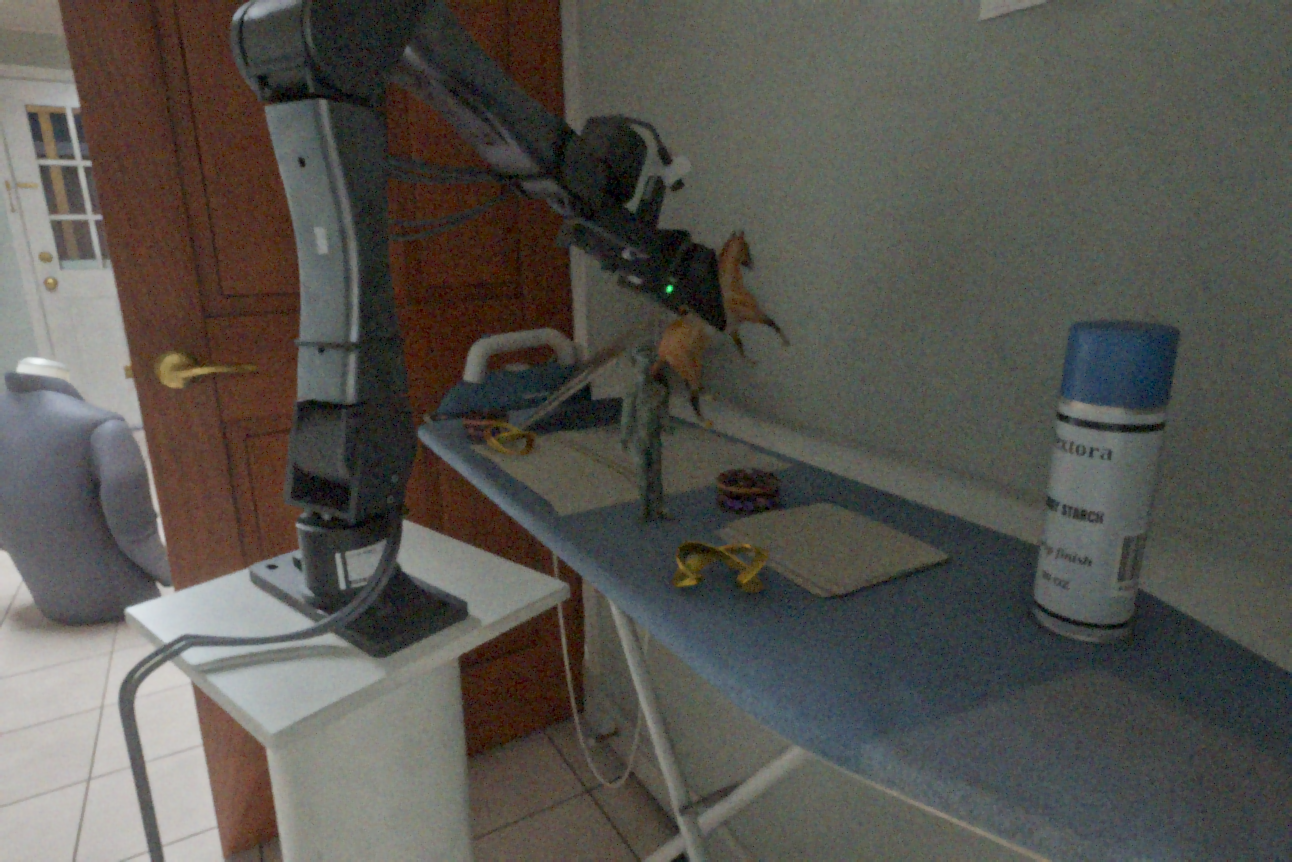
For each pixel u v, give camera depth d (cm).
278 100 49.0
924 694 47.5
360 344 50.2
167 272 120.4
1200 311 61.7
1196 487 63.7
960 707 46.1
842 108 90.8
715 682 51.3
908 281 86.0
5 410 218.8
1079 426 50.7
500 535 163.7
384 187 50.5
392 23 48.9
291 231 129.1
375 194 49.9
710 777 141.0
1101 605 52.2
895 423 90.6
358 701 44.6
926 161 81.8
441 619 51.0
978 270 78.2
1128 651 52.0
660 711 95.1
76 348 454.3
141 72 113.6
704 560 64.9
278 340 131.2
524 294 154.9
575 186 68.4
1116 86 64.7
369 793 52.7
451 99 57.6
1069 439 51.5
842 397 97.5
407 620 50.6
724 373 119.0
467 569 60.4
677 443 104.6
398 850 54.7
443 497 154.7
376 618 50.9
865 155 88.8
